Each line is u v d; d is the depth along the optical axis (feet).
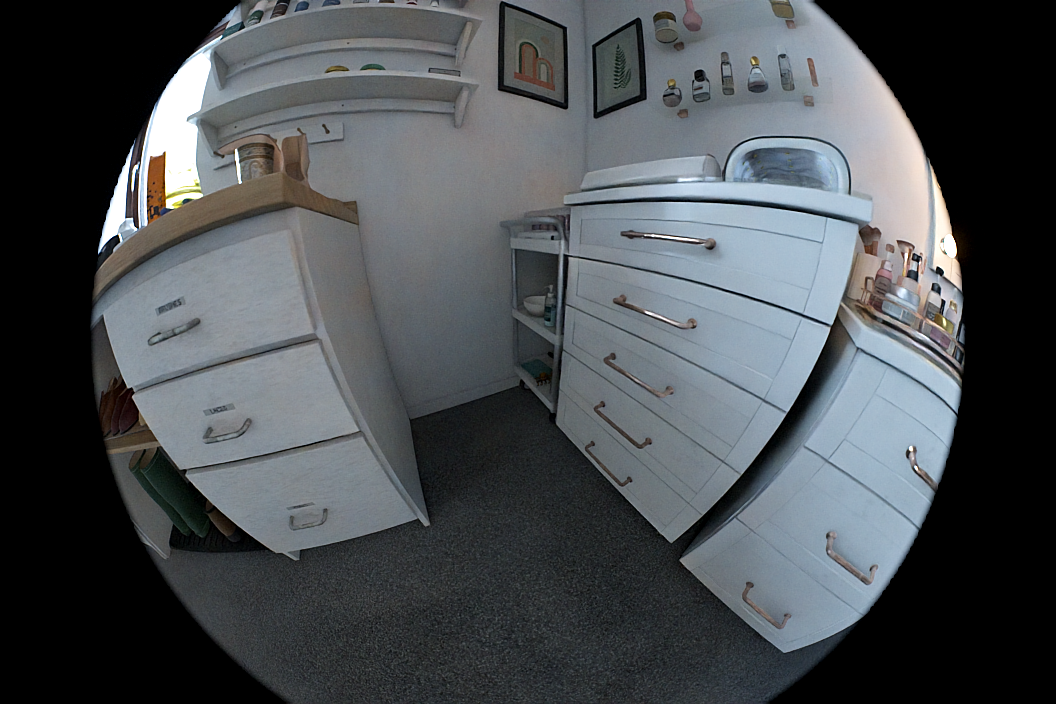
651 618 1.054
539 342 4.066
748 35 0.688
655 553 1.571
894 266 0.519
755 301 0.818
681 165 0.978
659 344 1.362
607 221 1.508
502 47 1.809
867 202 0.276
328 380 0.961
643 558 1.551
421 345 2.999
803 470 0.598
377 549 1.557
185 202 0.307
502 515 2.048
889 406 0.278
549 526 1.940
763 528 0.735
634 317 1.509
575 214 1.754
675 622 0.968
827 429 0.520
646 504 1.657
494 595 1.342
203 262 0.462
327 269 1.052
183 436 0.491
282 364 0.808
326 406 0.992
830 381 0.615
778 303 0.723
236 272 0.575
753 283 0.808
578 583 1.426
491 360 3.690
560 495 2.257
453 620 1.118
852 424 0.420
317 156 1.558
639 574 1.424
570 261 1.958
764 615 0.482
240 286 0.603
